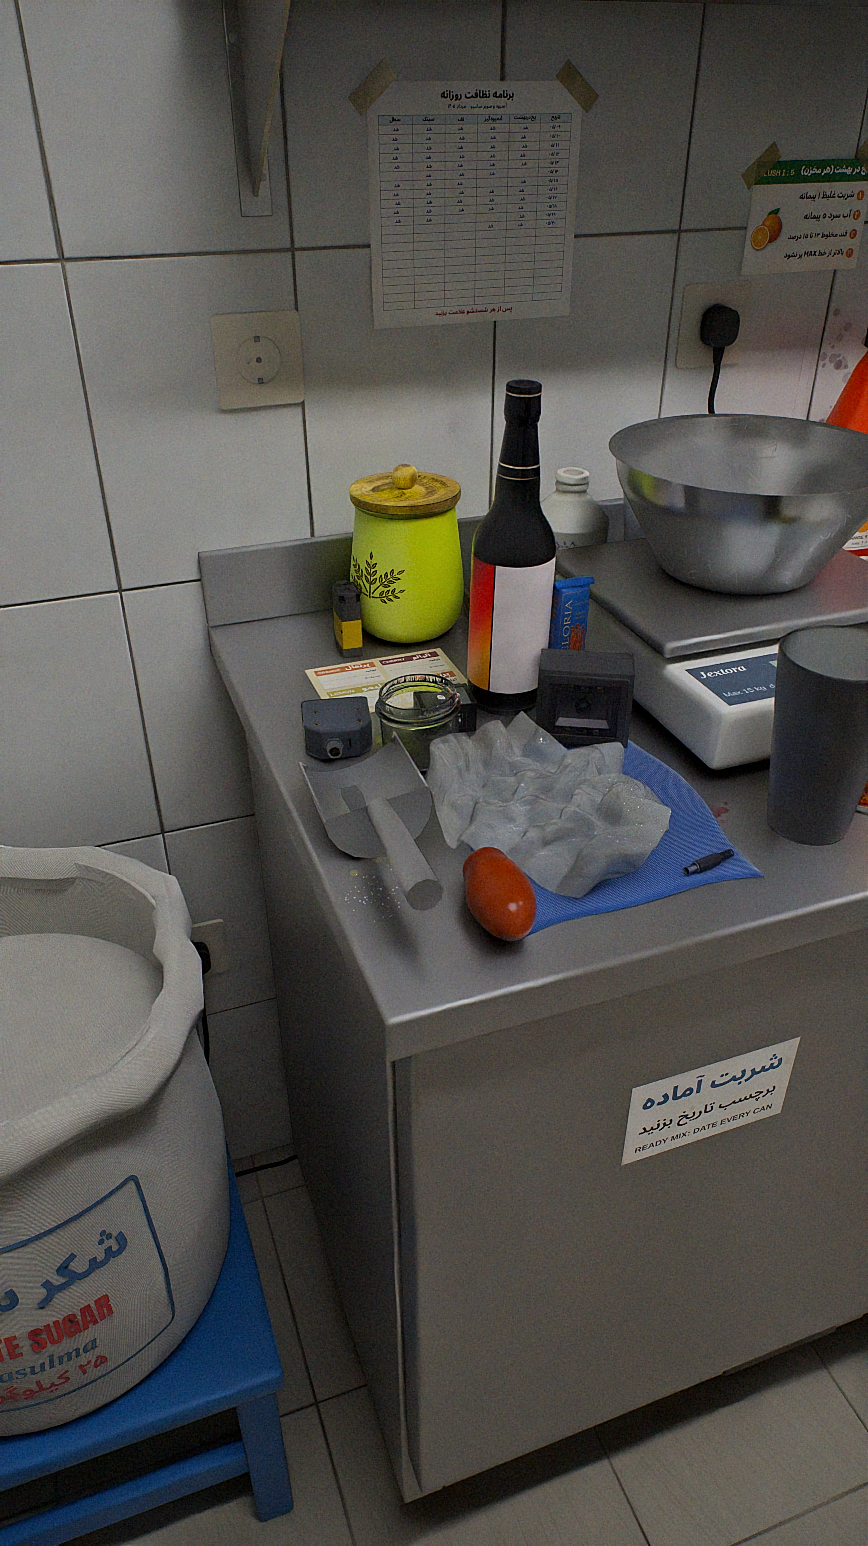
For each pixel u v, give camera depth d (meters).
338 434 1.064
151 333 0.958
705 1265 0.977
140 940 1.048
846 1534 1.160
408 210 0.977
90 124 0.862
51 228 0.890
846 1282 1.106
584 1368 0.999
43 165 0.867
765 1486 1.201
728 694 0.836
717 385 1.184
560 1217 0.848
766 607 0.924
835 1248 1.054
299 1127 1.400
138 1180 0.878
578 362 1.113
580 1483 1.204
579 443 1.162
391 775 0.839
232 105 0.886
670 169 1.043
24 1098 0.916
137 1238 0.897
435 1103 0.719
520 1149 0.781
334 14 0.881
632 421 1.171
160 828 1.231
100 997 1.019
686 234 1.083
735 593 0.938
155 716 1.154
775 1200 0.959
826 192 1.109
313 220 0.956
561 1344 0.959
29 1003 1.013
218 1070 1.463
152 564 1.067
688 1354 1.063
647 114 1.009
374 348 1.033
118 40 0.841
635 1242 0.910
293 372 1.015
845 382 1.240
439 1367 0.904
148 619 1.095
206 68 0.870
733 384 1.191
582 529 1.048
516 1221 0.829
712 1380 1.300
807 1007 0.815
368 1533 1.163
